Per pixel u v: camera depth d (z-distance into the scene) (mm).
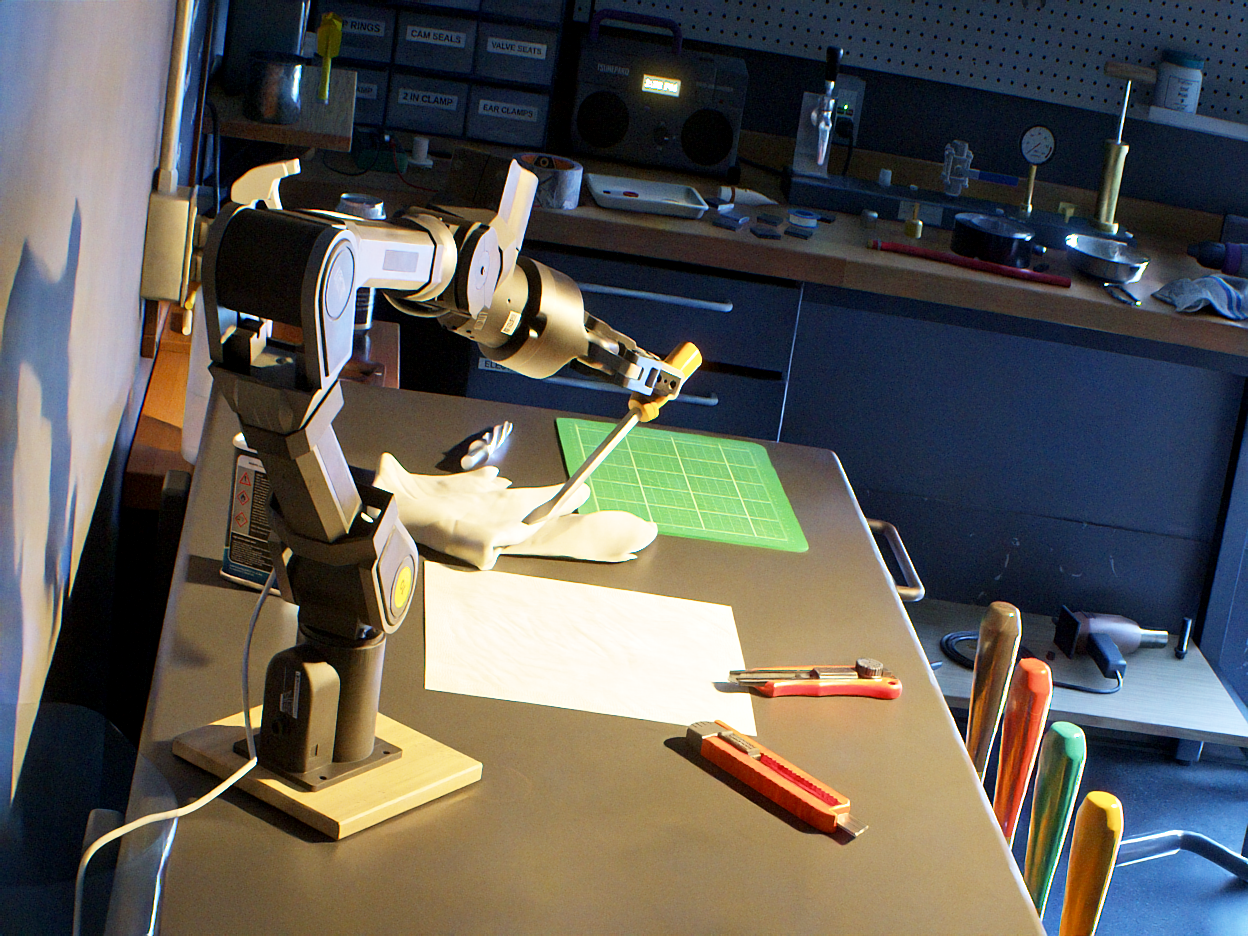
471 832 1947
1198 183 4973
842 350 5021
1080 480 5162
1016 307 4392
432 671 2186
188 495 2583
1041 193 4928
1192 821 5084
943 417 5088
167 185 2814
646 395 2167
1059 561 5212
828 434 5077
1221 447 5167
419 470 2611
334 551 1862
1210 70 4872
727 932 1882
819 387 5042
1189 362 4506
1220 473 5186
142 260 2818
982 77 4836
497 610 2326
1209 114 4902
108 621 2928
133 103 2410
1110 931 4605
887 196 4619
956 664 4903
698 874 1953
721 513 2646
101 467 2564
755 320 4373
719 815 2046
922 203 4629
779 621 2425
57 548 2159
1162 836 4056
